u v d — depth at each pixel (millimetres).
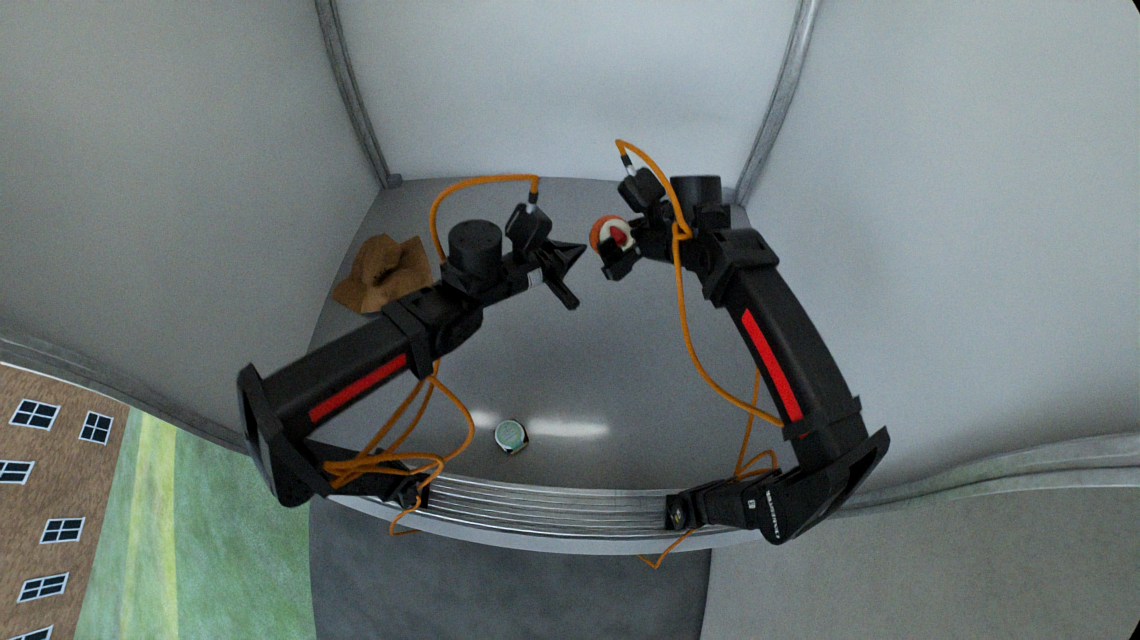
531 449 625
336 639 722
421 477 557
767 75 582
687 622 896
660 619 918
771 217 791
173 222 240
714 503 353
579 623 929
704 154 857
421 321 340
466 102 768
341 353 269
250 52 267
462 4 503
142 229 170
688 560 1051
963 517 130
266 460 180
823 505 154
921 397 264
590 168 959
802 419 198
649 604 962
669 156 886
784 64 523
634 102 746
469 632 884
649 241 429
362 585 936
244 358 480
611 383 689
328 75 564
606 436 637
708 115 741
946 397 207
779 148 703
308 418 226
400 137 859
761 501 229
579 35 591
